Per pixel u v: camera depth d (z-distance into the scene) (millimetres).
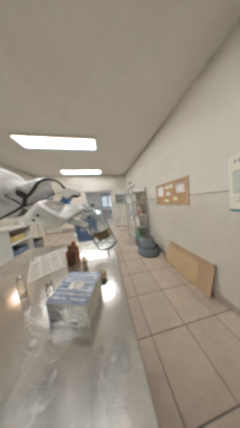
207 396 464
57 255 659
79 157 2136
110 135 1509
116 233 3042
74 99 964
